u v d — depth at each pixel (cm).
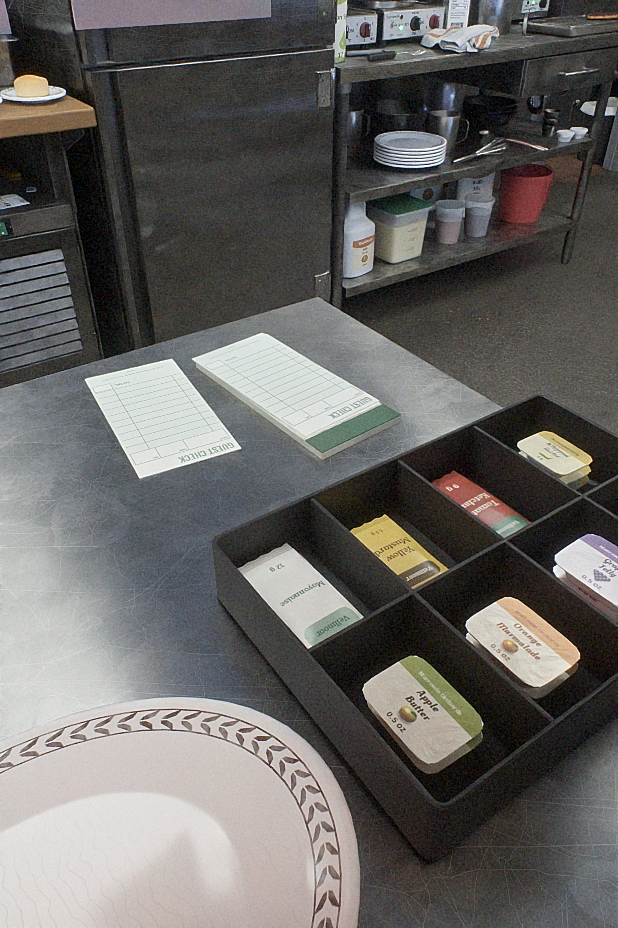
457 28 237.1
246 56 185.4
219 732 36.6
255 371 67.8
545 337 265.3
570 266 318.9
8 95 162.0
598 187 410.5
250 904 31.2
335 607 42.4
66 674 41.8
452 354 254.6
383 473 50.3
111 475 56.5
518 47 238.4
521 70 246.8
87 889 31.7
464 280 306.3
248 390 65.1
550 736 34.0
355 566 45.0
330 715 36.8
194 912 31.0
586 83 265.4
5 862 32.5
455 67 227.4
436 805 30.7
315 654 37.6
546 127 287.7
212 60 180.1
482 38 226.9
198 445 59.6
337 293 250.1
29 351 203.5
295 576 44.3
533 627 40.7
